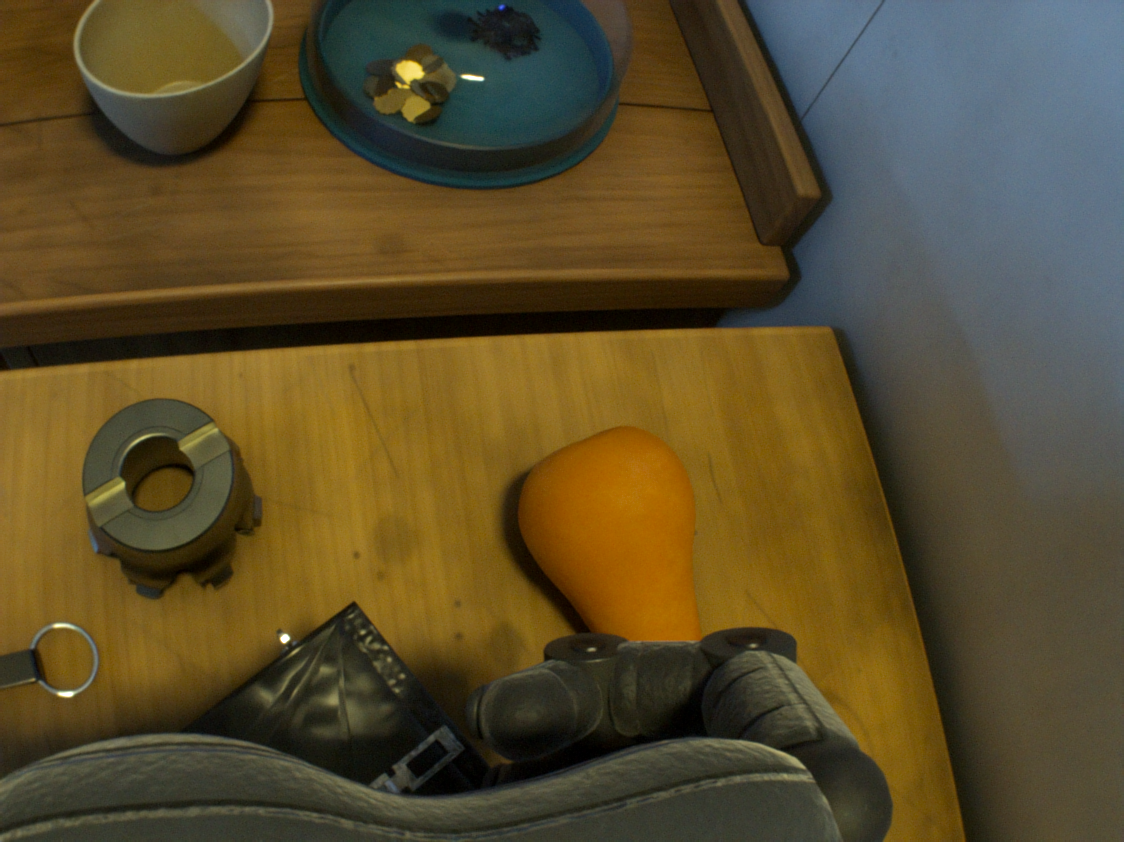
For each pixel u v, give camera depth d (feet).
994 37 1.059
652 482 1.013
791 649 0.458
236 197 1.341
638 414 1.302
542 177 1.500
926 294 1.287
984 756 1.189
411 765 0.694
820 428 1.383
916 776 1.188
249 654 1.021
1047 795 1.053
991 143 1.106
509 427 1.238
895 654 1.259
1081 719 1.002
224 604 1.036
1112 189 0.911
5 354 1.424
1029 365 1.090
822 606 1.258
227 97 1.199
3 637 0.929
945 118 1.189
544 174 1.504
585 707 0.457
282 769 0.246
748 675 0.421
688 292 1.566
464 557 1.147
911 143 1.273
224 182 1.346
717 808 0.276
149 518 0.911
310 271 1.324
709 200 1.603
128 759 0.231
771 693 0.391
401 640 1.081
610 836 0.261
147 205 1.291
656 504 1.009
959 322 1.221
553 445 1.245
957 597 1.258
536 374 1.282
